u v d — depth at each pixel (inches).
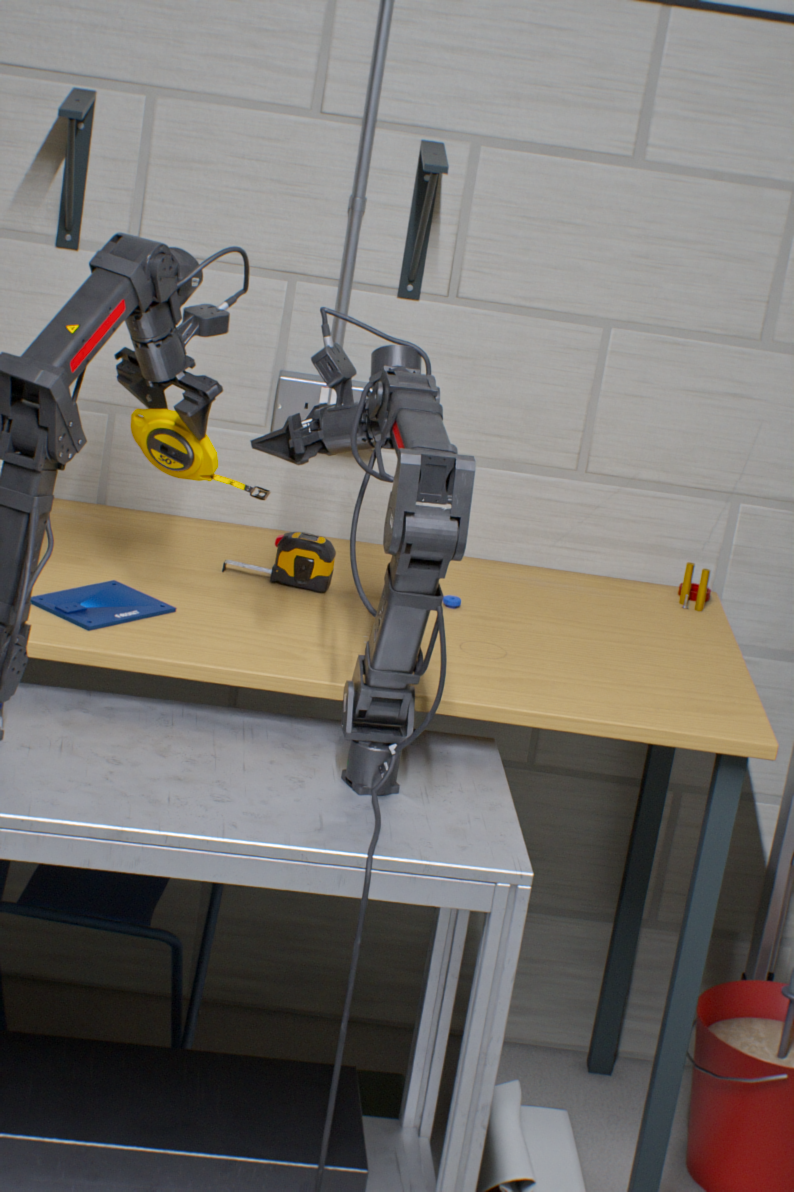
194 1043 155.75
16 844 116.29
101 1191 125.40
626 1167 149.72
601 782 156.58
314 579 141.52
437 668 133.51
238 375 148.70
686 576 149.01
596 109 144.13
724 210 145.93
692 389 149.09
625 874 156.00
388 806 122.98
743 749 130.49
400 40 142.89
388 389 123.14
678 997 136.16
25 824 115.92
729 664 140.90
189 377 128.27
